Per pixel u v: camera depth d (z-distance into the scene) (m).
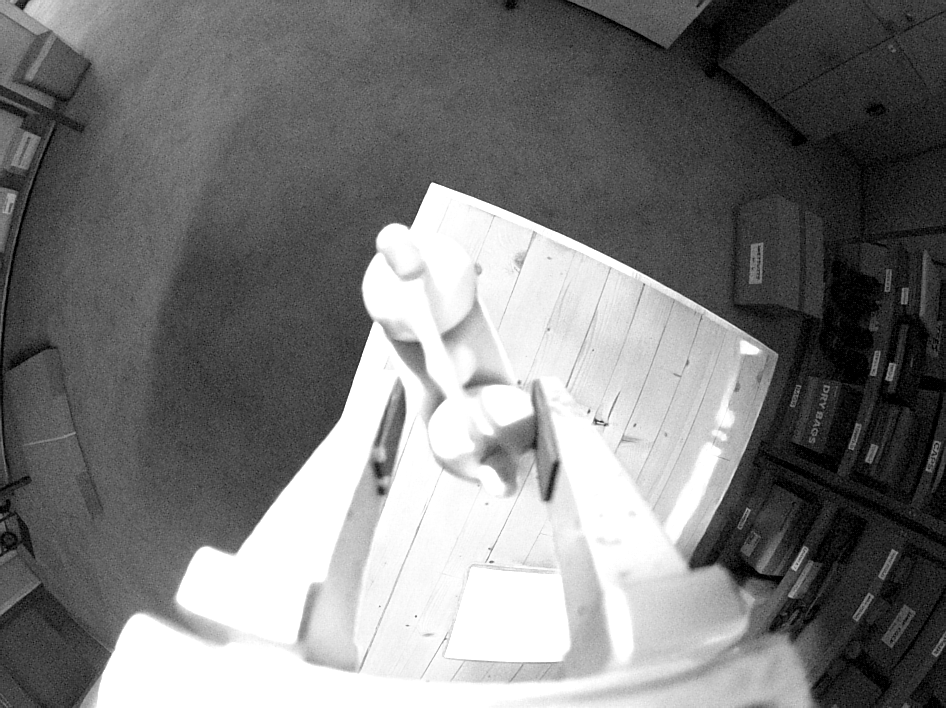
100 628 1.239
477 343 0.093
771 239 1.096
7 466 1.073
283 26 1.096
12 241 0.828
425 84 1.178
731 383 0.496
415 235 0.089
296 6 1.088
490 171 1.225
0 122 0.566
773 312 1.276
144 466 1.207
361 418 0.081
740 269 1.285
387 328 0.086
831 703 0.501
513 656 0.506
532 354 0.469
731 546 1.304
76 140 1.018
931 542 0.408
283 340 1.220
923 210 0.888
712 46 1.233
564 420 0.084
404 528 0.476
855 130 1.153
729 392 0.497
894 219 1.114
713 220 1.298
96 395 1.160
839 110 0.876
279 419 1.241
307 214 1.191
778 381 1.385
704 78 1.245
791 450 1.282
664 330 0.480
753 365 0.497
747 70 1.047
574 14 1.183
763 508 1.276
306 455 1.258
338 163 1.183
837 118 0.924
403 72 1.166
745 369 0.496
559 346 0.470
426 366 0.093
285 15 1.089
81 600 1.213
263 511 1.263
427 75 1.175
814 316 1.101
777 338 1.366
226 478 1.241
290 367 1.230
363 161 1.189
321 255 1.207
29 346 1.084
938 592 0.348
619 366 0.479
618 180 1.258
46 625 0.916
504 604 0.493
